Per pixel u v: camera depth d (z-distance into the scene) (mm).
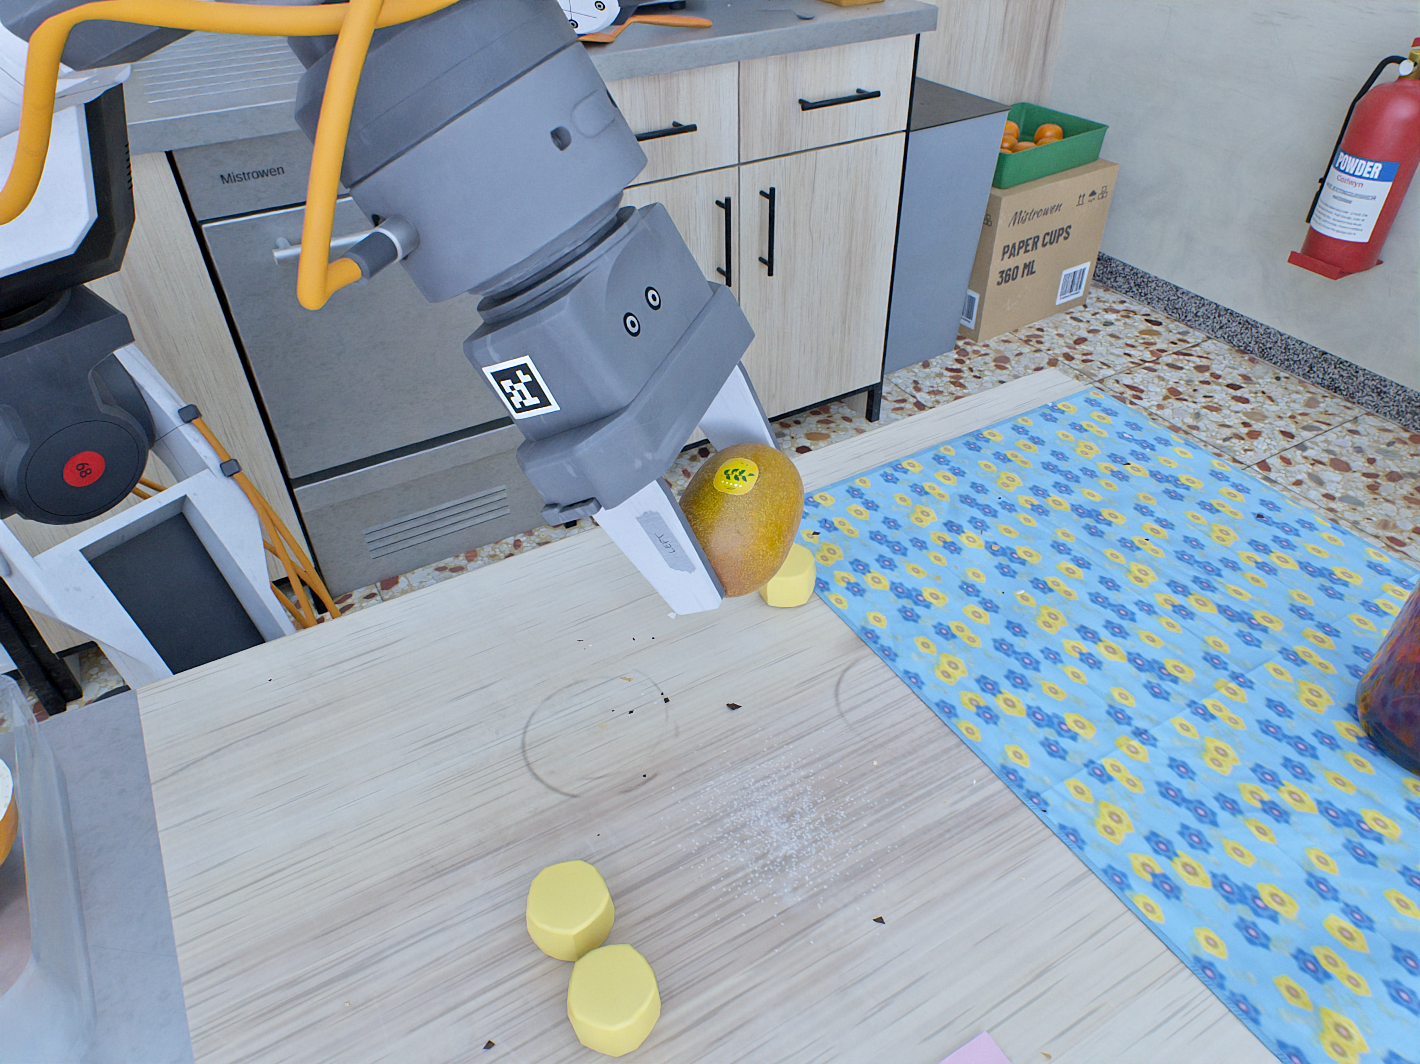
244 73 1422
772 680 479
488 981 362
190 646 780
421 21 260
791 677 480
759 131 1728
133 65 1467
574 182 287
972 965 365
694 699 470
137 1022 352
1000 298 2598
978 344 2643
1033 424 657
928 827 413
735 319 368
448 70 265
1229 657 486
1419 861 396
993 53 2681
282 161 1371
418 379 1651
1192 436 2279
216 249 1383
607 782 432
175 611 772
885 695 471
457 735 454
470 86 268
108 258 645
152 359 1418
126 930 379
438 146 273
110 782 435
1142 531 566
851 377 2187
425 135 272
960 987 359
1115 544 557
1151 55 2553
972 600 521
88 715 465
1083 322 2739
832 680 479
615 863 401
